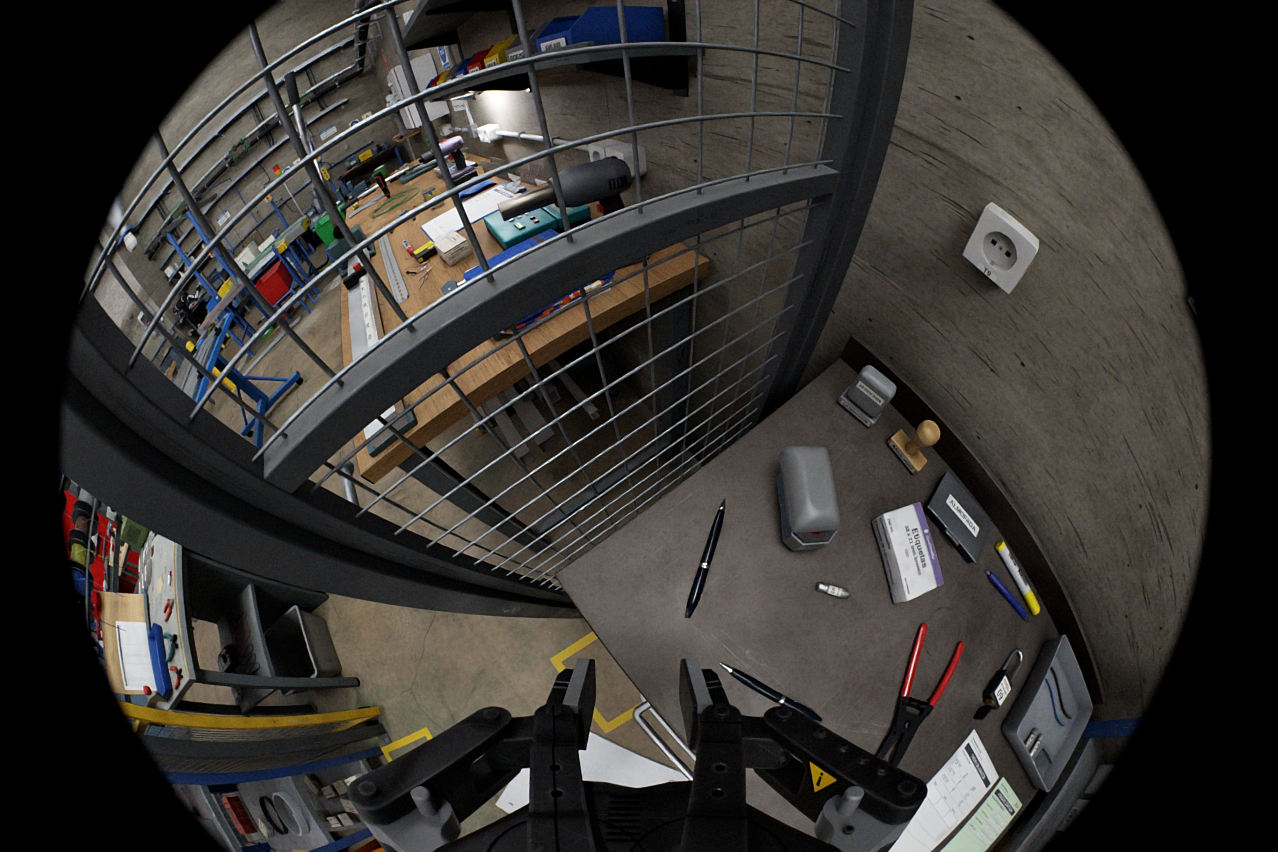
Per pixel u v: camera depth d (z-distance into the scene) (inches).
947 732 8.74
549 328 22.17
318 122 82.99
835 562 13.65
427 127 3.43
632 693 41.03
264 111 49.17
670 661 12.56
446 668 43.14
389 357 5.99
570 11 12.80
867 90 6.05
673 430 46.86
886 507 14.43
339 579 8.26
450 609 15.27
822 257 13.27
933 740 8.77
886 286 14.63
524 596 22.85
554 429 60.34
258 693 23.18
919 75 5.15
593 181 17.93
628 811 1.99
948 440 14.21
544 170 36.11
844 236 12.04
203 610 24.23
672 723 11.34
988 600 11.32
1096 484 6.90
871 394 14.80
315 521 6.88
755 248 20.96
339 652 43.42
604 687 41.63
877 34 3.83
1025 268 6.36
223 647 25.54
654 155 21.54
